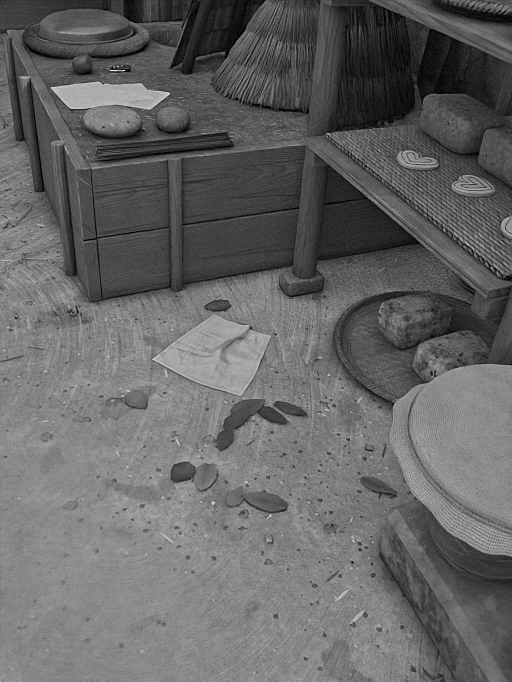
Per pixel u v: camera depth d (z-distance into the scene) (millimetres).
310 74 1920
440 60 1920
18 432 1401
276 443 1422
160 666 1035
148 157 1627
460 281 1956
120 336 1673
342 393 1557
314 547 1225
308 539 1238
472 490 955
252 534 1240
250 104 1938
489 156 1410
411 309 1663
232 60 2001
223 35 2281
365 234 2014
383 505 1310
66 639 1059
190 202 1719
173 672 1029
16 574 1144
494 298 1116
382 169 1423
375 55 1799
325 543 1233
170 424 1447
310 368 1620
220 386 1547
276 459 1387
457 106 1511
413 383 1586
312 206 1703
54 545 1194
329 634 1094
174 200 1674
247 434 1438
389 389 1565
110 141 1693
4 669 1014
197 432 1434
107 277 1750
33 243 1993
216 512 1274
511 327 1105
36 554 1177
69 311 1741
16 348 1613
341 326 1713
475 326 1781
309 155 1585
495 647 963
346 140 1539
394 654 1072
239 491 1310
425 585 1070
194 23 2066
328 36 1458
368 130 1598
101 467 1342
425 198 1327
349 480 1354
